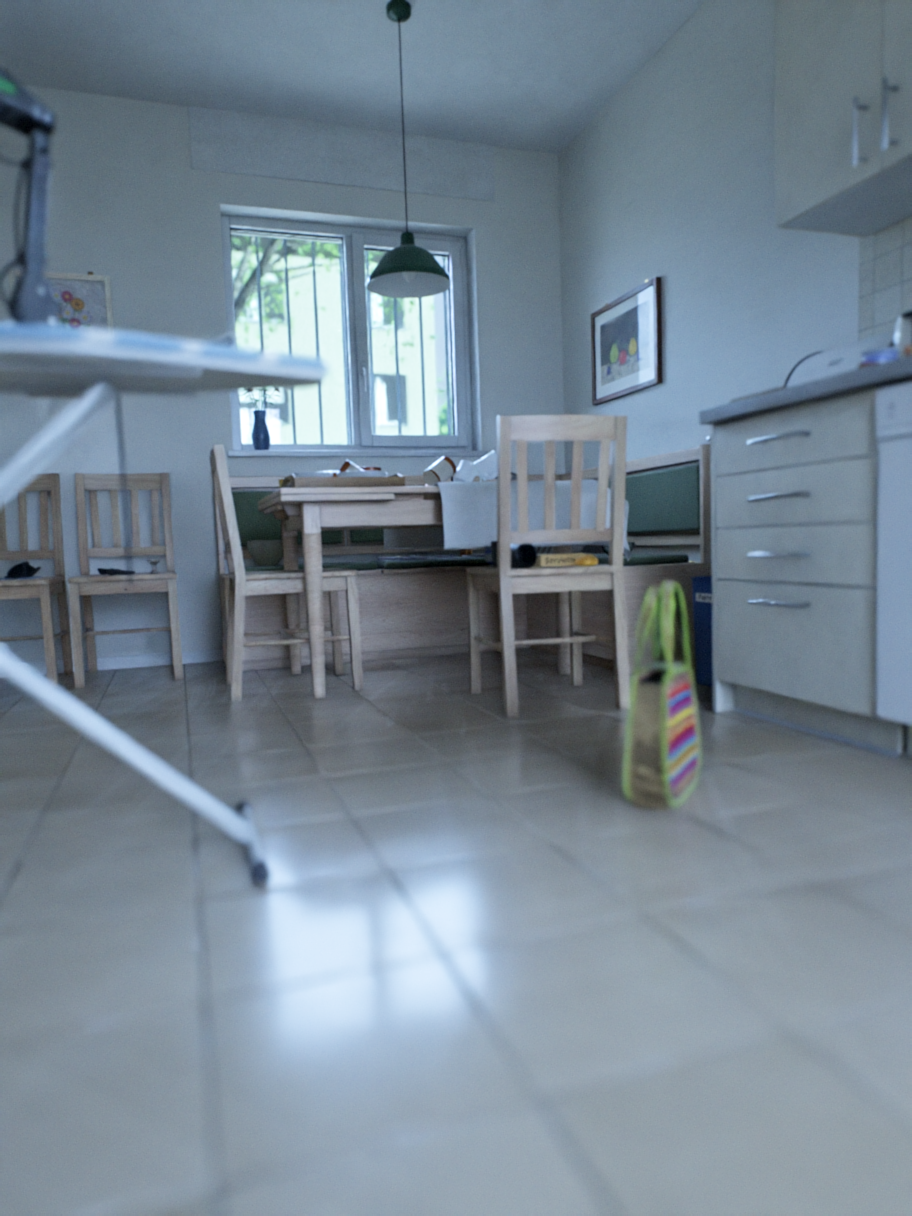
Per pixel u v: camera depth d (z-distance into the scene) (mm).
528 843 1470
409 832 1546
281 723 2545
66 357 1232
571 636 3007
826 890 1236
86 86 3628
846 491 1953
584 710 2580
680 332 3472
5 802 1823
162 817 1683
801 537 2102
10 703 3053
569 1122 765
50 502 3744
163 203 3813
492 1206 671
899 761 1901
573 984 1000
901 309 2048
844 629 1984
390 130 4106
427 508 3008
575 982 1005
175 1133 768
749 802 1650
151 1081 845
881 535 1850
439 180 4215
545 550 4029
